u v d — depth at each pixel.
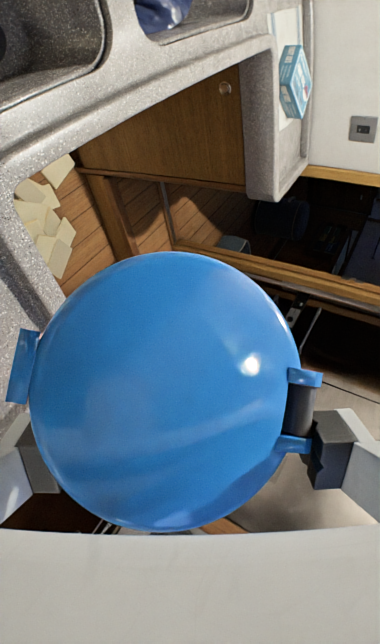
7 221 0.356
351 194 3.720
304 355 1.414
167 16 0.605
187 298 0.081
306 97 0.933
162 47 0.489
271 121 0.859
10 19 0.433
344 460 0.088
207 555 0.050
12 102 0.351
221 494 0.083
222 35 0.599
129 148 1.214
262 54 0.747
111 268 0.080
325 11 0.836
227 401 0.081
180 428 0.077
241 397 0.083
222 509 0.084
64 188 1.460
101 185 1.513
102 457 0.074
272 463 0.089
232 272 0.088
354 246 3.428
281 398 0.089
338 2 0.796
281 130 0.981
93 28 0.410
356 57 0.887
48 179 1.367
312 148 1.168
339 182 3.702
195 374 0.079
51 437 0.073
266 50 0.731
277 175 0.982
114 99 0.421
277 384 0.088
